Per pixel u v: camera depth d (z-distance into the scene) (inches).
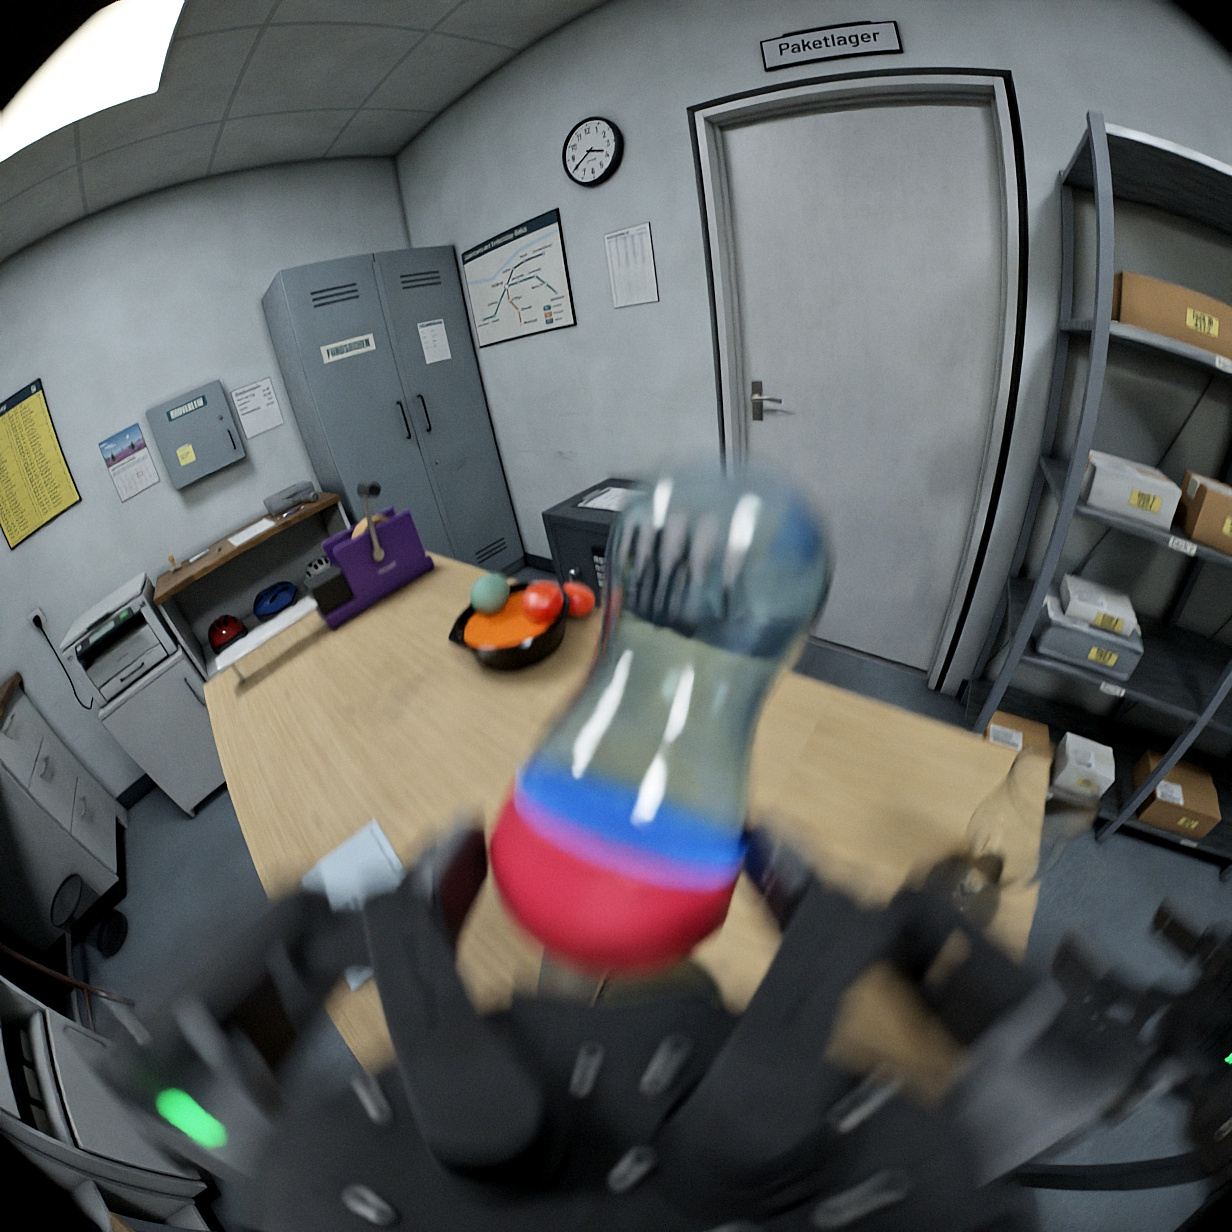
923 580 59.67
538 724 21.71
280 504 68.80
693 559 4.41
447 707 23.36
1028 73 14.14
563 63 37.00
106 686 41.81
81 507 41.71
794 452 61.89
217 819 55.35
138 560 53.38
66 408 34.04
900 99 25.73
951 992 2.09
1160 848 32.74
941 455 49.20
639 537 4.74
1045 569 30.87
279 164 44.98
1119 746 41.39
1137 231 18.36
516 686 24.18
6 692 29.11
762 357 56.44
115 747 53.10
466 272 71.23
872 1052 8.90
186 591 62.35
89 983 25.36
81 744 46.62
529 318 70.04
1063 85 12.70
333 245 62.64
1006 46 13.05
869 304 44.15
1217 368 14.05
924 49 18.48
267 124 31.68
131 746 44.93
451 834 4.01
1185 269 16.74
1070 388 32.66
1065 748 39.51
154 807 56.46
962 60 17.26
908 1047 8.71
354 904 2.82
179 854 48.83
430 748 21.01
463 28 27.83
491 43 33.19
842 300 45.75
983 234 31.32
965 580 52.23
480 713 22.74
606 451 78.31
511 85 42.30
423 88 40.48
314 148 45.68
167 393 49.43
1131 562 36.10
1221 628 29.34
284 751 21.44
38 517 34.52
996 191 27.30
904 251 37.85
